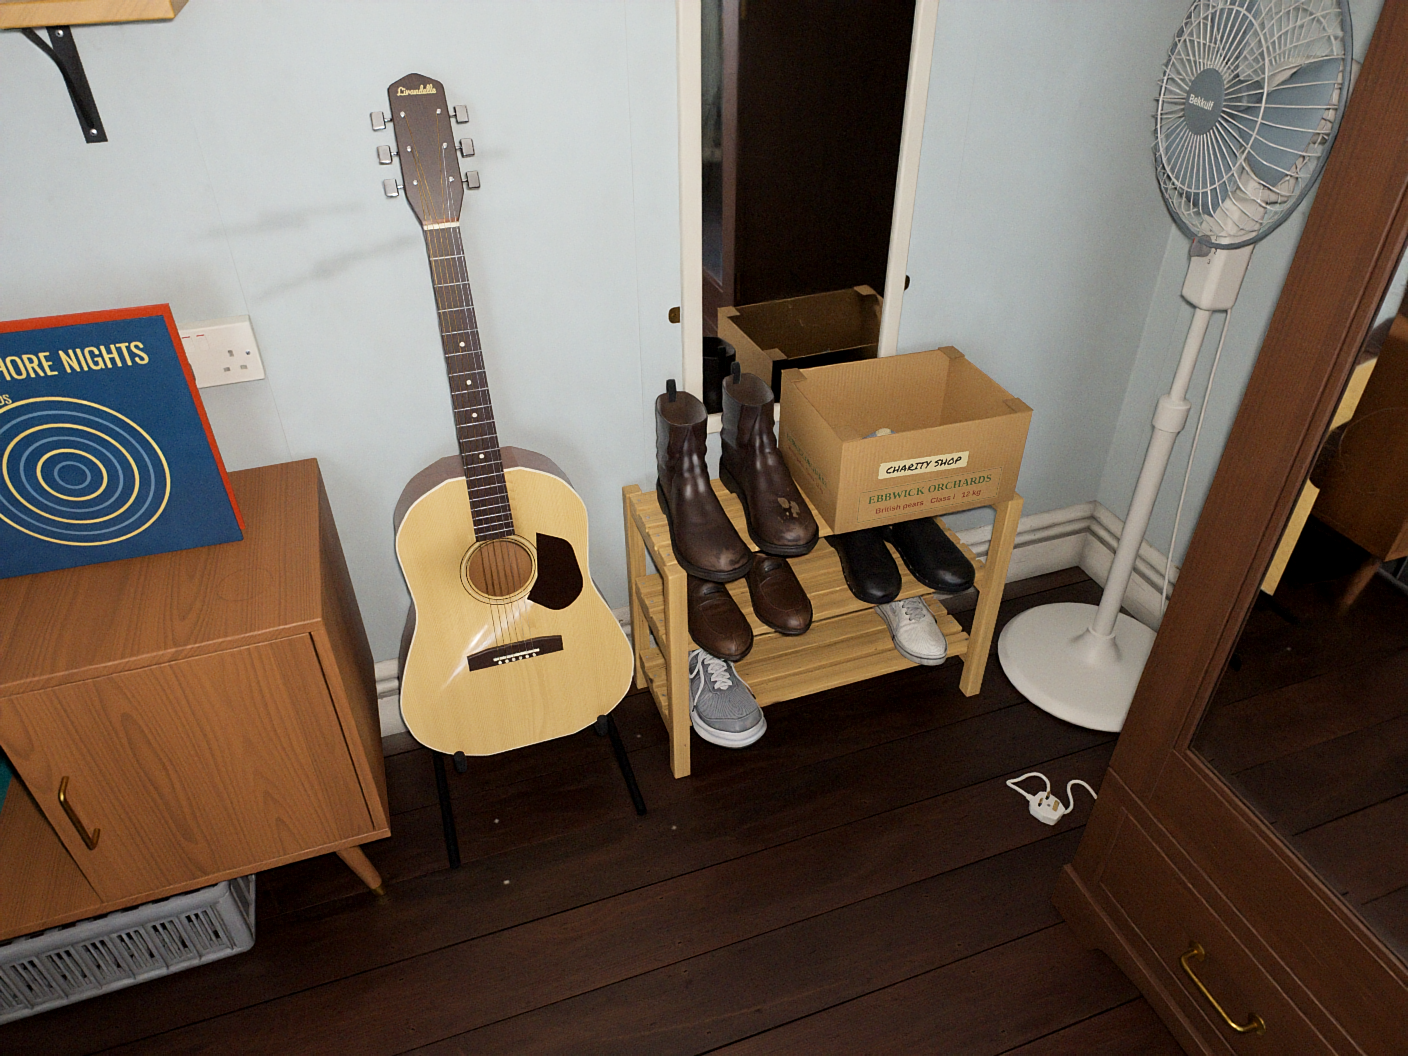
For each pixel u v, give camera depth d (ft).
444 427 4.904
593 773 5.606
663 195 4.614
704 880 5.015
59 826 3.797
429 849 5.176
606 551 5.706
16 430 3.498
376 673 5.578
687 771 5.560
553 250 4.582
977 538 6.684
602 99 4.273
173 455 3.729
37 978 4.288
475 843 5.207
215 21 3.634
